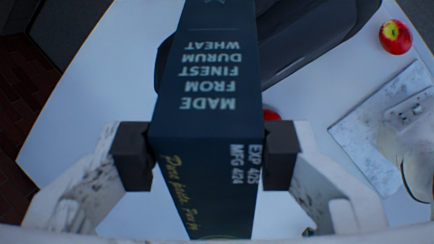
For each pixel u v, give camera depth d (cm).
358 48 64.6
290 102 72.9
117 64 78.6
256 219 88.3
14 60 142.7
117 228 103.3
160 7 70.5
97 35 76.6
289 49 44.1
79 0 147.9
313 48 46.1
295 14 39.8
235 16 13.0
